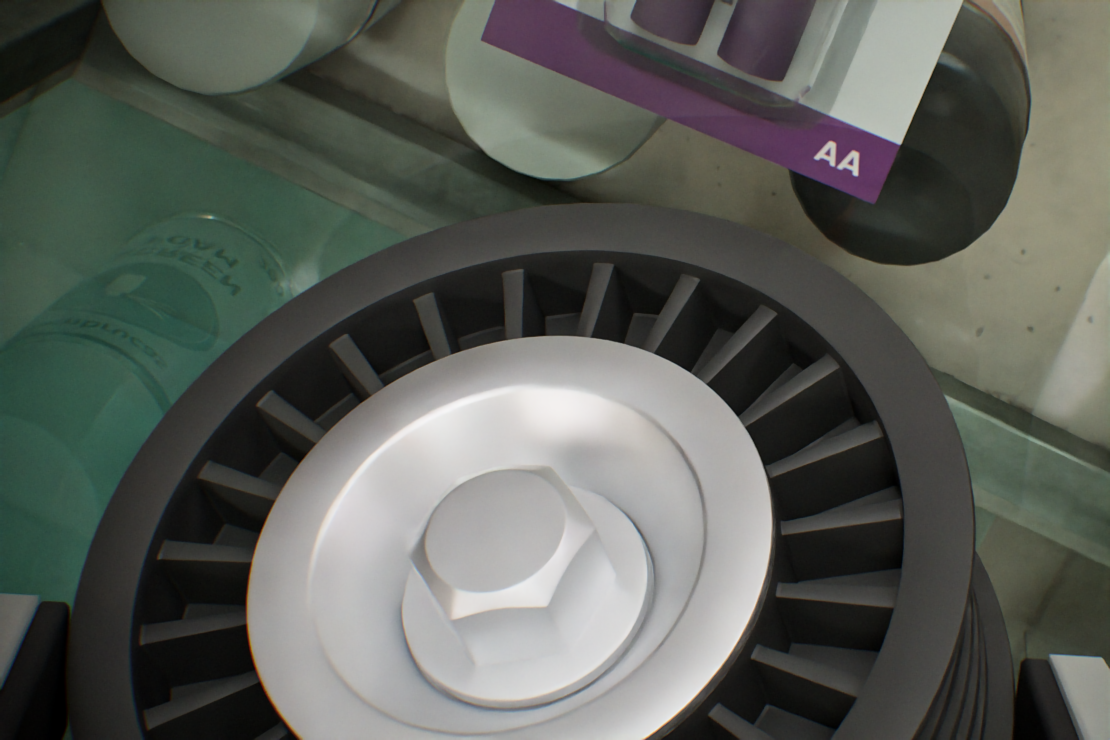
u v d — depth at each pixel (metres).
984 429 0.708
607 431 0.175
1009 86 0.550
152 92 0.701
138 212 1.163
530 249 0.185
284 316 0.186
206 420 0.181
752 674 0.164
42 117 1.154
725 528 0.166
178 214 1.162
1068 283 0.714
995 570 1.189
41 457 1.202
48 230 1.169
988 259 0.714
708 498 0.168
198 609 0.181
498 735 0.160
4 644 0.167
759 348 0.179
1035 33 0.695
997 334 0.720
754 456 0.169
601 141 0.544
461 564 0.165
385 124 0.703
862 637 0.167
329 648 0.167
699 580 0.164
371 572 0.174
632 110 0.542
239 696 0.169
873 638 0.166
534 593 0.164
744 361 0.178
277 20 0.543
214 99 0.700
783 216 0.716
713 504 0.167
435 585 0.165
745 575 0.163
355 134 0.699
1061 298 0.716
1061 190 0.707
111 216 1.165
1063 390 0.723
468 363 0.178
